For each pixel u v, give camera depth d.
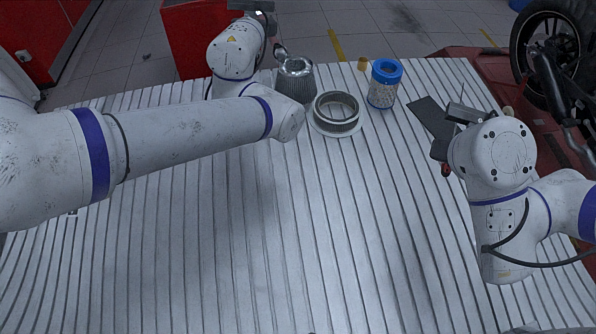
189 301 0.757
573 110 2.310
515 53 1.560
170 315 0.735
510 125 0.373
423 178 0.974
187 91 1.193
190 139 0.483
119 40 2.820
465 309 0.737
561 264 0.337
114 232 0.857
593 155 1.123
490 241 0.420
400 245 0.851
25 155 0.251
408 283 0.801
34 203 0.261
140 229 0.868
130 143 0.387
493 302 0.740
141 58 2.609
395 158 1.017
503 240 0.399
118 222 0.881
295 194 0.943
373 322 0.733
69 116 0.317
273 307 0.769
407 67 1.280
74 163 0.302
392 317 0.739
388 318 0.738
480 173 0.390
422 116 1.115
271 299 0.781
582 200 0.379
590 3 1.076
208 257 0.830
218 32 1.601
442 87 1.216
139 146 0.400
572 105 1.244
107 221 0.883
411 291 0.783
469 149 0.413
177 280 0.788
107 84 2.427
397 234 0.870
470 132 0.439
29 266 0.769
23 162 0.248
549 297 0.730
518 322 0.699
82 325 0.686
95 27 3.040
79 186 0.313
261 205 0.935
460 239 0.855
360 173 0.999
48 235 0.833
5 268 0.762
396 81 1.035
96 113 0.349
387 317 0.739
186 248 0.842
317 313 0.750
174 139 0.454
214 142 0.536
